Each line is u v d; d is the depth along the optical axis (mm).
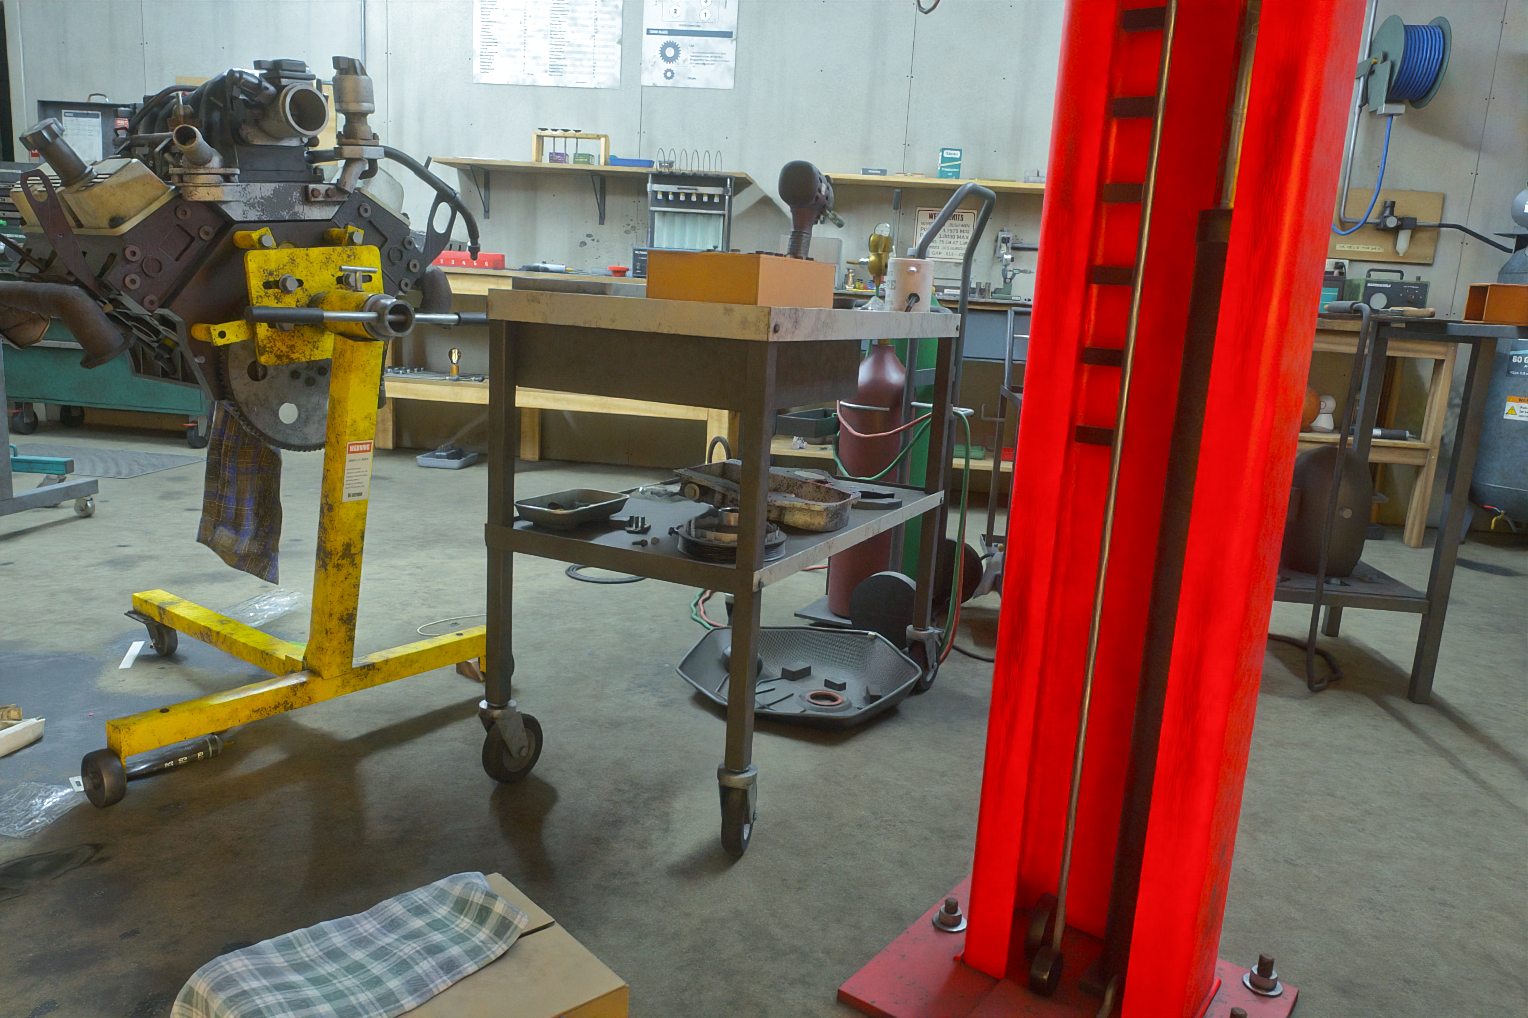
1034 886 1572
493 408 1757
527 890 1583
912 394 2701
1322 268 1233
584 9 4991
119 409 5620
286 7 5143
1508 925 1651
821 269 1700
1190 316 1245
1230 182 1203
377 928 1129
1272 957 1424
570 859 1676
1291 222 1109
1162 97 1195
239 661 2423
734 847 1676
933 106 4903
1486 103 4652
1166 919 1272
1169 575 1285
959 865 1729
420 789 1873
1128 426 1411
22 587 2859
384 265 2104
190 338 1829
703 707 2320
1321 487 2716
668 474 5208
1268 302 1128
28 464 3724
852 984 1386
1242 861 1797
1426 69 4358
